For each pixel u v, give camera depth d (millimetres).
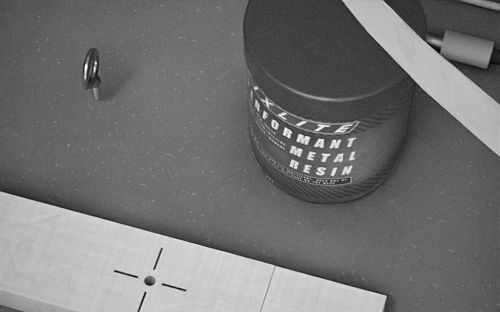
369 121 552
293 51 541
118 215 613
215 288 573
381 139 573
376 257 601
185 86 647
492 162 623
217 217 612
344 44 542
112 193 619
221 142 631
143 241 585
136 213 614
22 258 582
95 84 621
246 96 643
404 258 600
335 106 533
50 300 572
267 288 573
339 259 601
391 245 604
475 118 269
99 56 656
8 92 647
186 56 655
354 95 530
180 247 583
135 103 642
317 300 570
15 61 655
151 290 573
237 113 639
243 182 621
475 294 591
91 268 579
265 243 605
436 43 646
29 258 581
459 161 624
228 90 645
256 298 570
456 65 650
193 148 630
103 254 582
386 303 590
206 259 580
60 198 618
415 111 638
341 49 541
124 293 573
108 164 626
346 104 532
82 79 606
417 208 612
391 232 607
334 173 586
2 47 660
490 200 614
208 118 638
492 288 592
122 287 574
